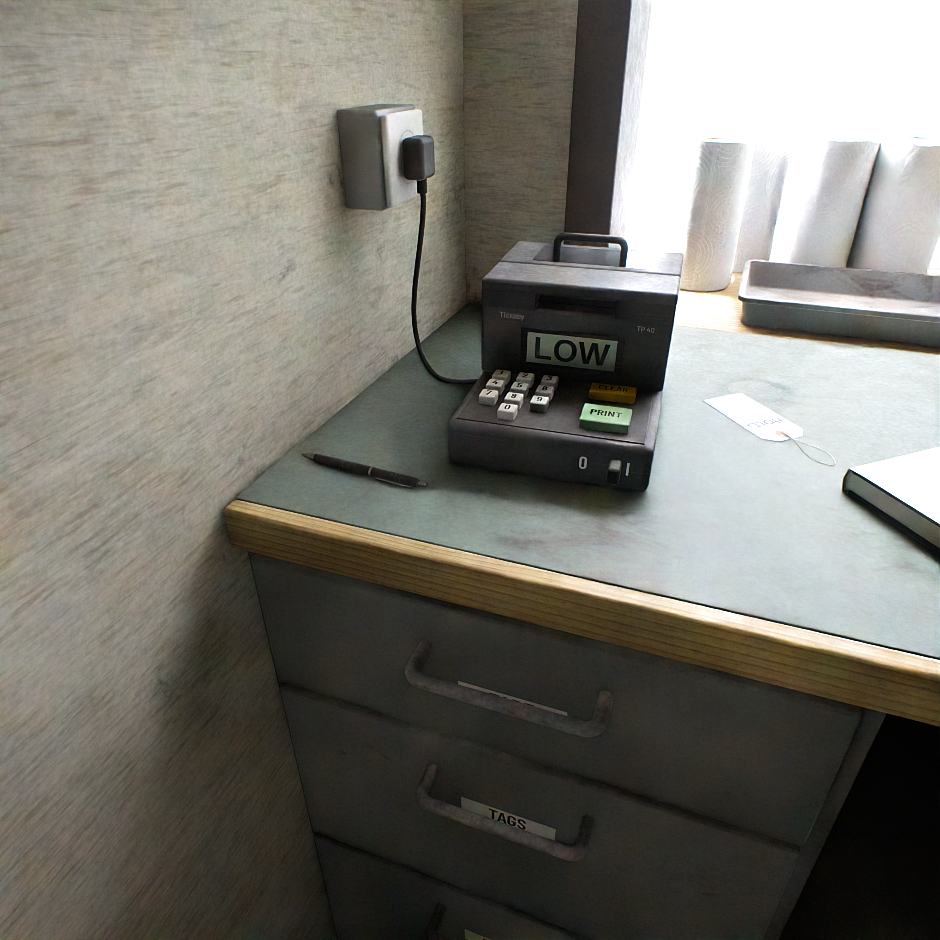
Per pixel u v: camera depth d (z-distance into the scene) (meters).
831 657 0.460
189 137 0.502
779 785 0.536
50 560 0.456
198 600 0.608
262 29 0.553
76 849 0.525
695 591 0.511
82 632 0.492
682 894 0.653
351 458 0.681
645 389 0.687
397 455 0.685
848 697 0.471
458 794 0.702
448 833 0.748
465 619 0.567
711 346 0.930
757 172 1.142
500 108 0.938
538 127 0.933
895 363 0.876
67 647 0.482
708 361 0.885
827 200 1.076
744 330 0.981
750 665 0.487
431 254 0.941
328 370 0.743
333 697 0.694
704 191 1.058
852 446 0.695
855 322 0.938
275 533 0.597
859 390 0.808
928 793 0.837
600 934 0.742
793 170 1.103
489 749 0.653
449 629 0.580
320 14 0.619
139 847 0.593
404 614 0.591
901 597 0.504
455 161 0.961
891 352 0.907
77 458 0.462
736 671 0.494
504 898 0.776
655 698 0.536
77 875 0.531
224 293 0.567
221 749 0.683
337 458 0.661
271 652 0.728
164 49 0.468
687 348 0.924
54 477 0.448
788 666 0.476
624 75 0.865
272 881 0.836
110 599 0.512
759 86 1.281
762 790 0.546
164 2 0.461
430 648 0.597
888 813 0.816
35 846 0.488
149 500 0.530
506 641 0.563
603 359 0.681
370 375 0.837
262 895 0.819
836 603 0.499
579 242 0.987
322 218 0.681
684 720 0.537
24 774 0.468
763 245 1.211
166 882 0.638
